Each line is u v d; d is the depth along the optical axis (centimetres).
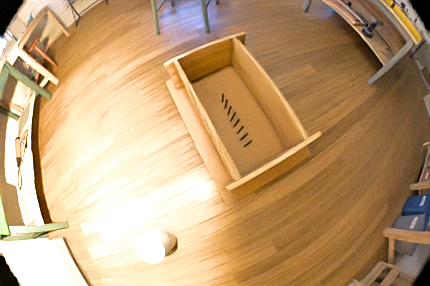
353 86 86.3
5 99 43.9
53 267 38.6
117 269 69.0
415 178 66.5
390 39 62.3
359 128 80.2
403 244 39.1
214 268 69.4
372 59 92.7
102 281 66.0
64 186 80.5
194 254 71.4
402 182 68.8
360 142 78.4
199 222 74.8
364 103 83.5
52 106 95.7
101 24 114.0
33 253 28.6
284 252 69.3
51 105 96.2
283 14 101.8
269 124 82.2
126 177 80.5
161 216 75.9
